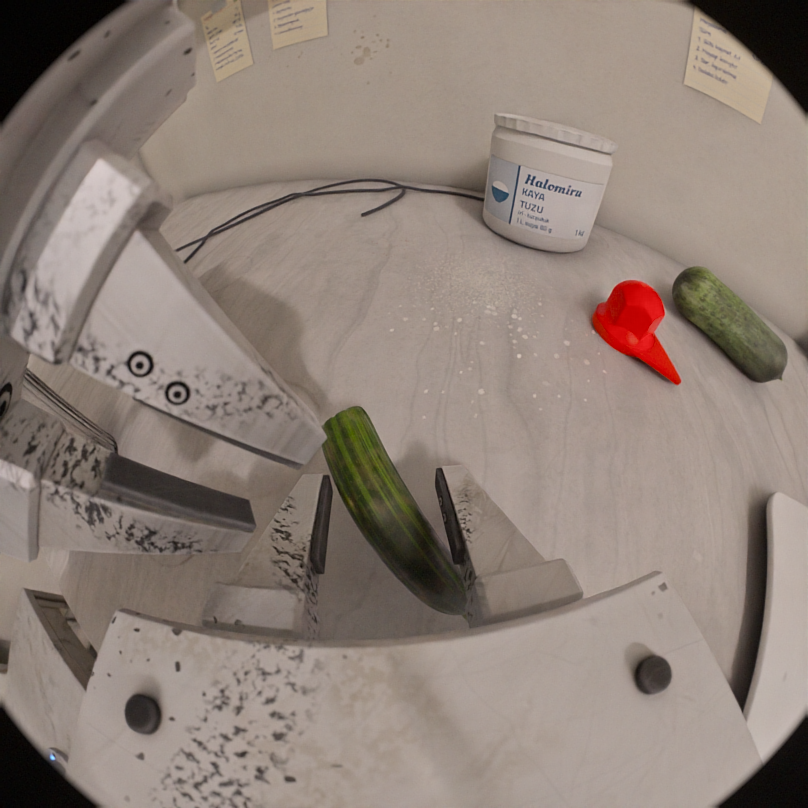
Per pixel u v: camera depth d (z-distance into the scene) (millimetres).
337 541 123
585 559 113
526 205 213
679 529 114
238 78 247
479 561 63
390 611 107
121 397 171
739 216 171
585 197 189
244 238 289
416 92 245
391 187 331
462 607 82
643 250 273
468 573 66
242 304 214
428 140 302
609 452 140
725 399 155
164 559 114
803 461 118
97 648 79
